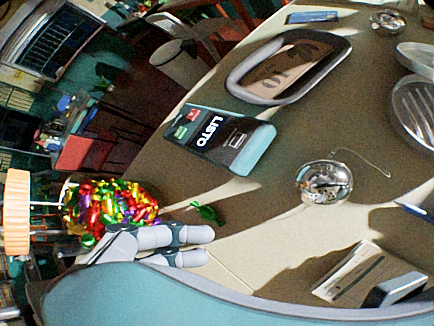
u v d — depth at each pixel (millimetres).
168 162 265
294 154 181
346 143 156
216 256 195
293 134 186
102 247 52
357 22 159
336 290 115
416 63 92
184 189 239
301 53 191
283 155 186
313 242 151
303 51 191
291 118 190
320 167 122
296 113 189
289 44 204
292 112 191
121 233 66
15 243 88
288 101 180
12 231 86
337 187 112
